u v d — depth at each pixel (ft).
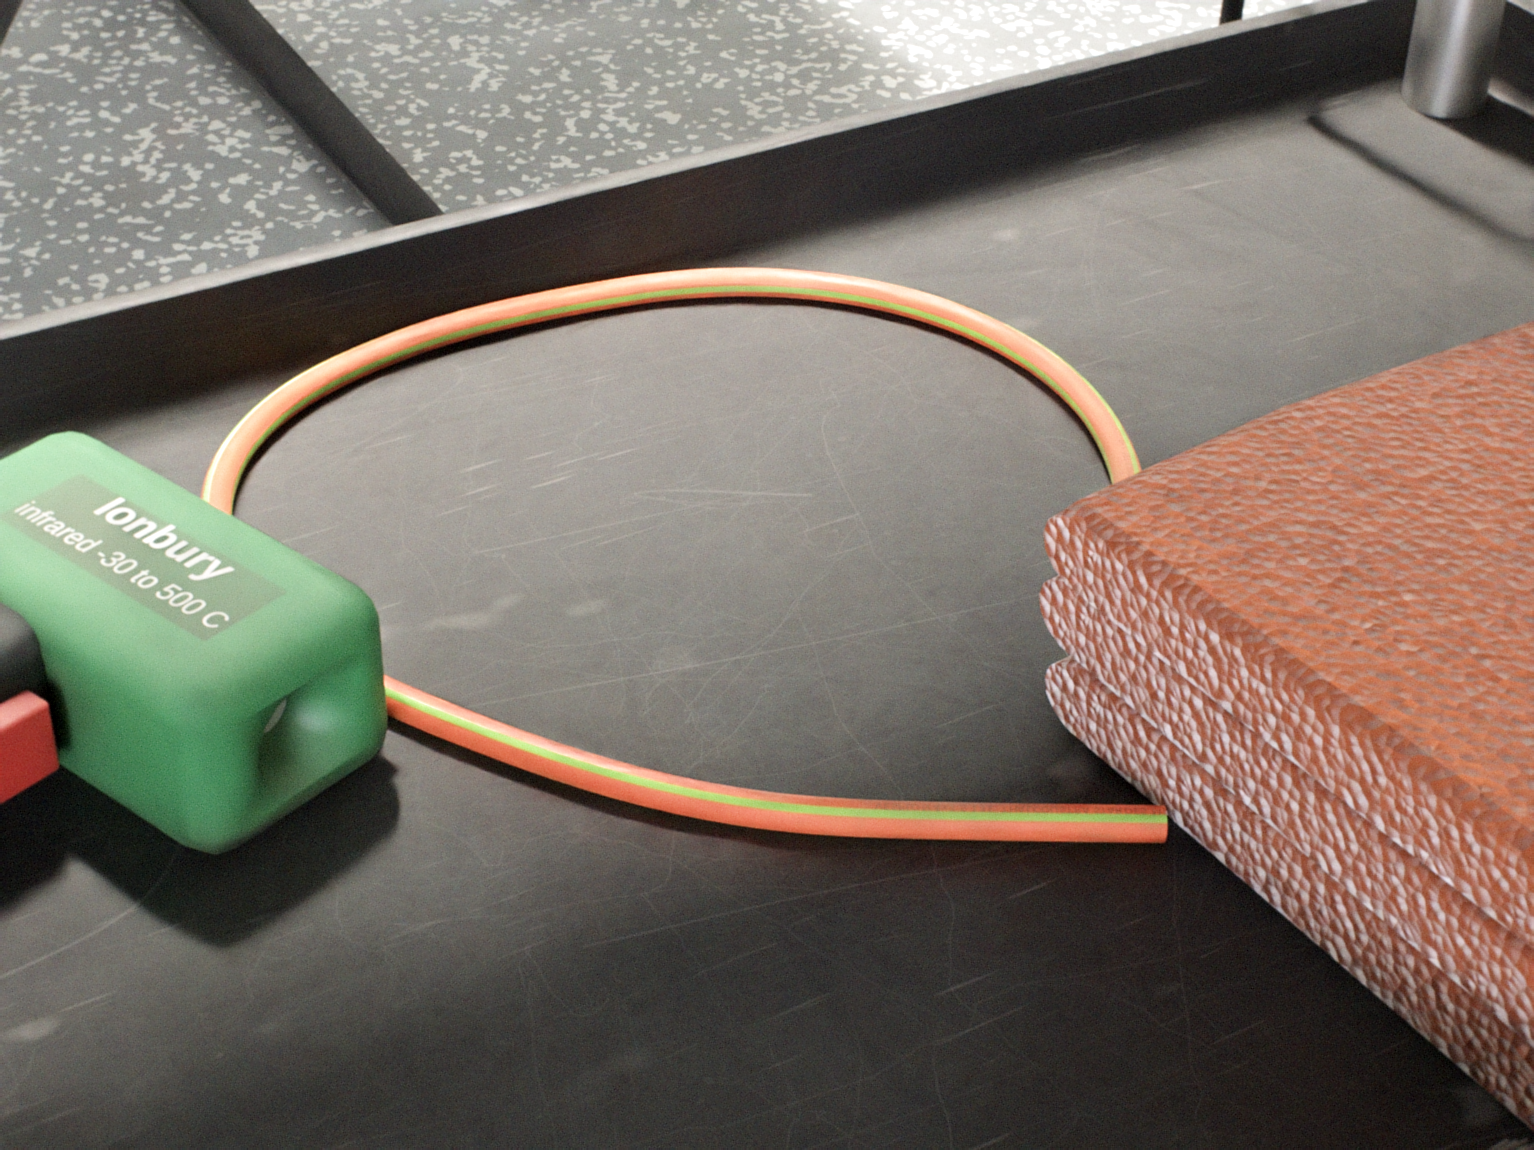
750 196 2.199
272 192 5.753
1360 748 1.438
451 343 2.087
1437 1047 1.487
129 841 1.609
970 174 2.316
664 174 2.140
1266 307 2.180
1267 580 1.536
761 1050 1.481
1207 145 2.422
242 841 1.586
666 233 2.173
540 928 1.556
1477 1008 1.446
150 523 1.644
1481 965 1.418
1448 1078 1.477
